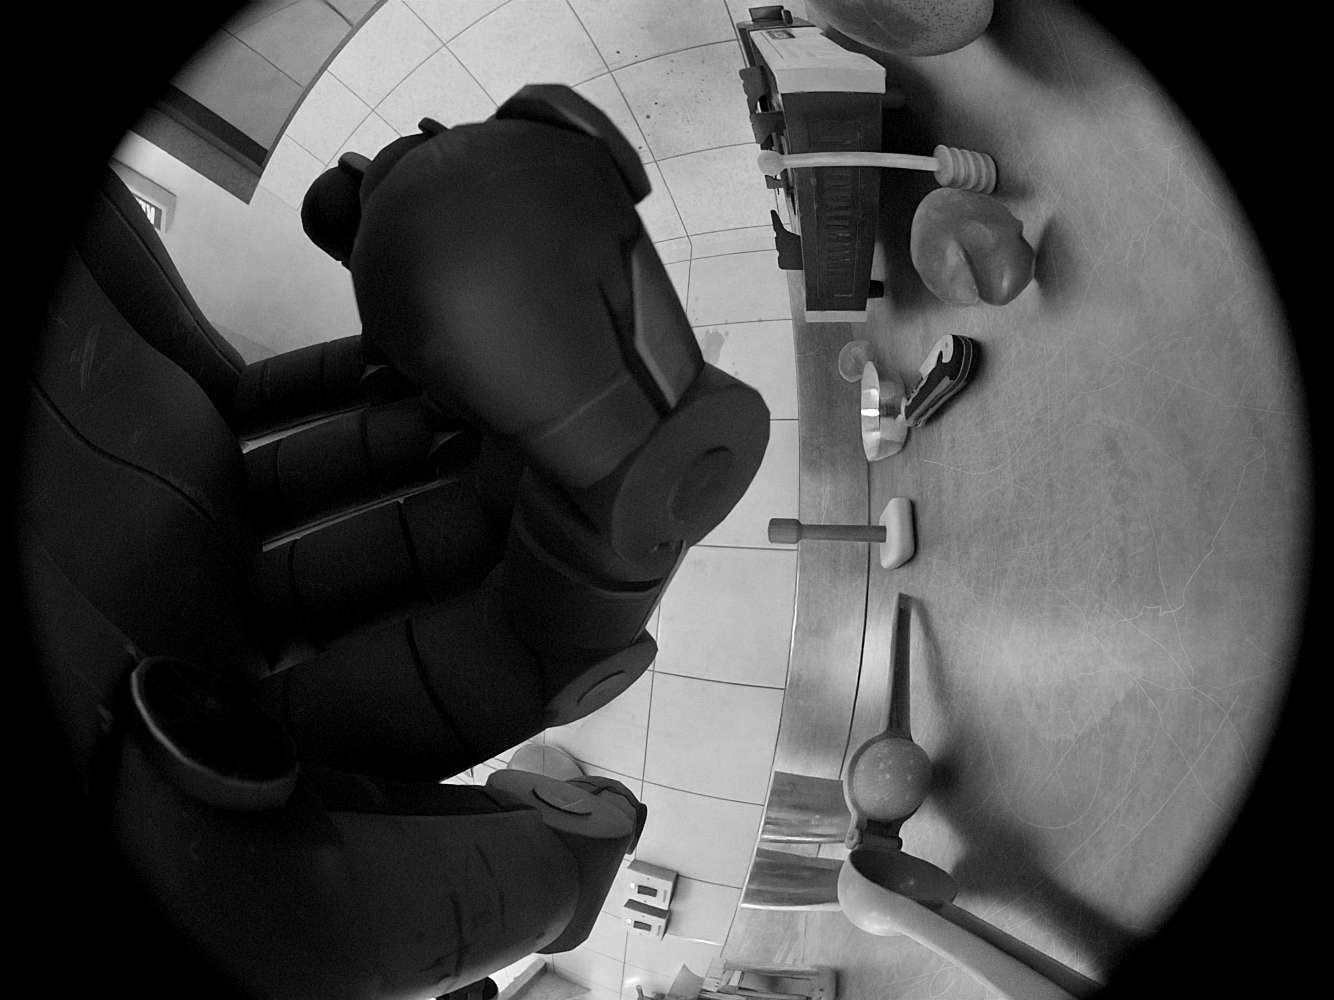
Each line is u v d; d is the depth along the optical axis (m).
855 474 0.470
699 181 0.510
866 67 0.083
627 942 0.404
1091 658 0.054
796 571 0.491
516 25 0.175
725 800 0.445
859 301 0.301
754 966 0.133
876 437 0.349
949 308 0.160
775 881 0.209
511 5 0.136
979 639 0.135
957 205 0.079
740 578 0.516
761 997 0.096
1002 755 0.086
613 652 0.055
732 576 0.520
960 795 0.105
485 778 0.592
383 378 0.080
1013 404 0.111
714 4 0.160
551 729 0.566
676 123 0.387
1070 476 0.075
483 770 0.597
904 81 0.087
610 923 0.429
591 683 0.057
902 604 0.256
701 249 0.671
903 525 0.264
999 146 0.055
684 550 0.050
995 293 0.087
